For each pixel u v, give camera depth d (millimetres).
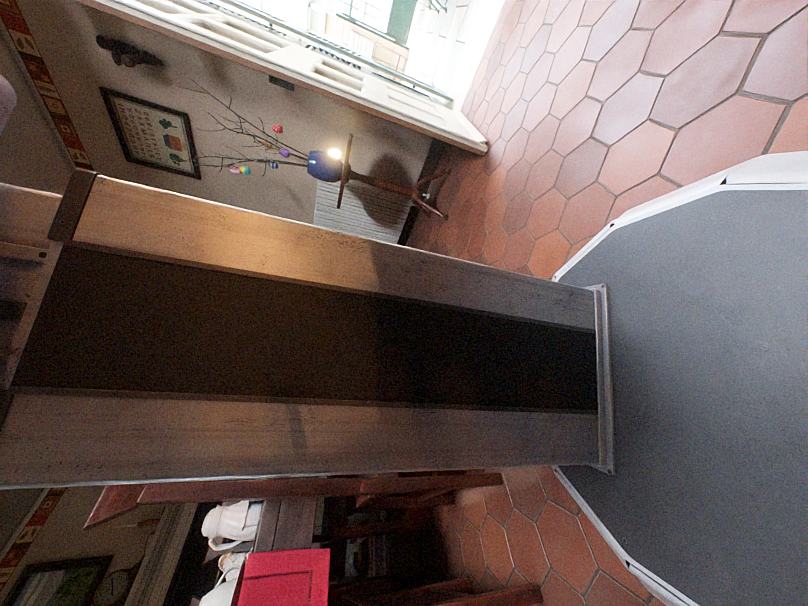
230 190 2107
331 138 1914
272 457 257
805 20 449
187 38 994
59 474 209
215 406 248
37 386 212
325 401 279
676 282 353
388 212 2230
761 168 317
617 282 425
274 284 280
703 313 324
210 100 1694
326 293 296
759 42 498
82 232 235
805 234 263
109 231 242
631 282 405
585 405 396
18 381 209
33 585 1815
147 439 229
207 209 270
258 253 280
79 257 232
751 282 291
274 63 1054
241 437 252
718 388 302
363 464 283
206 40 1002
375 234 2374
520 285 390
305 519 763
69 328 223
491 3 1641
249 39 1231
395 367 310
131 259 244
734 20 537
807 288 257
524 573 784
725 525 281
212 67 1585
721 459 291
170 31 977
